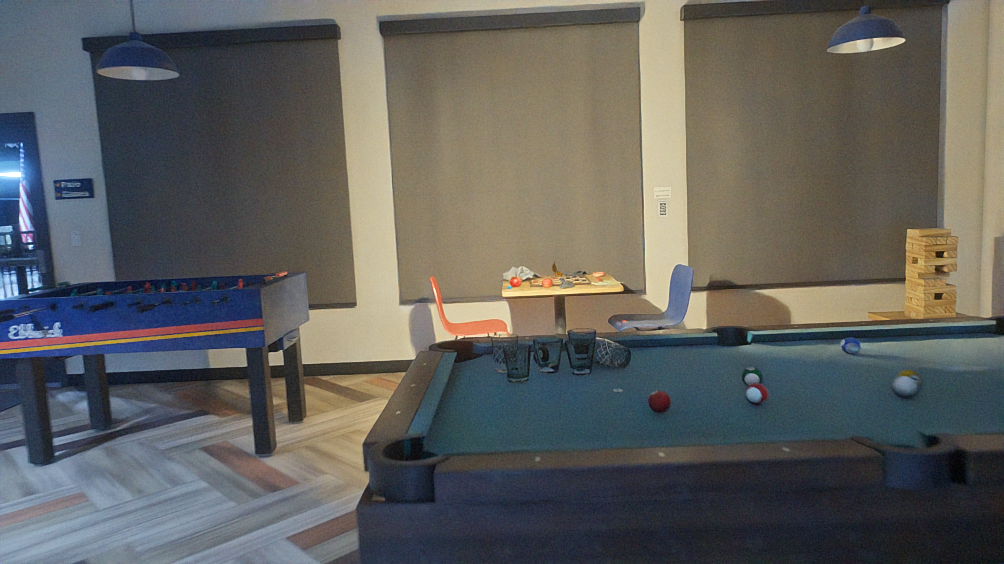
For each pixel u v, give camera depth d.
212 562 2.590
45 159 5.194
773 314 5.231
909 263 4.534
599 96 5.019
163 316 3.499
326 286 5.217
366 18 5.029
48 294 3.799
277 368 5.350
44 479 3.496
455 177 5.106
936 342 2.324
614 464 1.318
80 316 3.507
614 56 4.986
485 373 2.203
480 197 5.118
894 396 1.772
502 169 5.093
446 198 5.124
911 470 1.300
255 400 3.610
